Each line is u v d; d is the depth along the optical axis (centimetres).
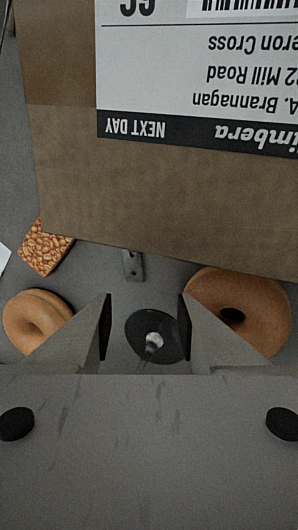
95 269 32.0
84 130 14.3
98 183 15.3
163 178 13.9
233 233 13.9
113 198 15.3
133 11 11.5
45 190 16.6
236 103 11.6
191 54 11.4
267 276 14.1
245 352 9.7
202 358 9.9
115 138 13.9
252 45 10.7
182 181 13.7
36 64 13.8
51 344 10.0
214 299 23.7
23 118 27.5
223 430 5.1
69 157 15.2
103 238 16.6
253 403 5.7
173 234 15.0
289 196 12.4
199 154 12.9
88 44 12.6
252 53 10.8
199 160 13.0
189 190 13.7
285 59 10.5
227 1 10.4
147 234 15.5
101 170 14.9
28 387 6.1
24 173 30.1
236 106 11.6
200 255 14.9
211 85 11.6
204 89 11.8
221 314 27.0
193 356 11.6
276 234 13.2
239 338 10.5
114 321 34.3
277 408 5.3
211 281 23.6
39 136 15.3
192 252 15.0
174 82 12.0
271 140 11.7
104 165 14.7
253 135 11.8
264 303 22.4
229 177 12.9
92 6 12.0
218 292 23.3
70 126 14.5
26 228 33.1
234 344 10.1
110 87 13.0
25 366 8.3
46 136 15.2
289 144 11.5
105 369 38.4
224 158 12.6
